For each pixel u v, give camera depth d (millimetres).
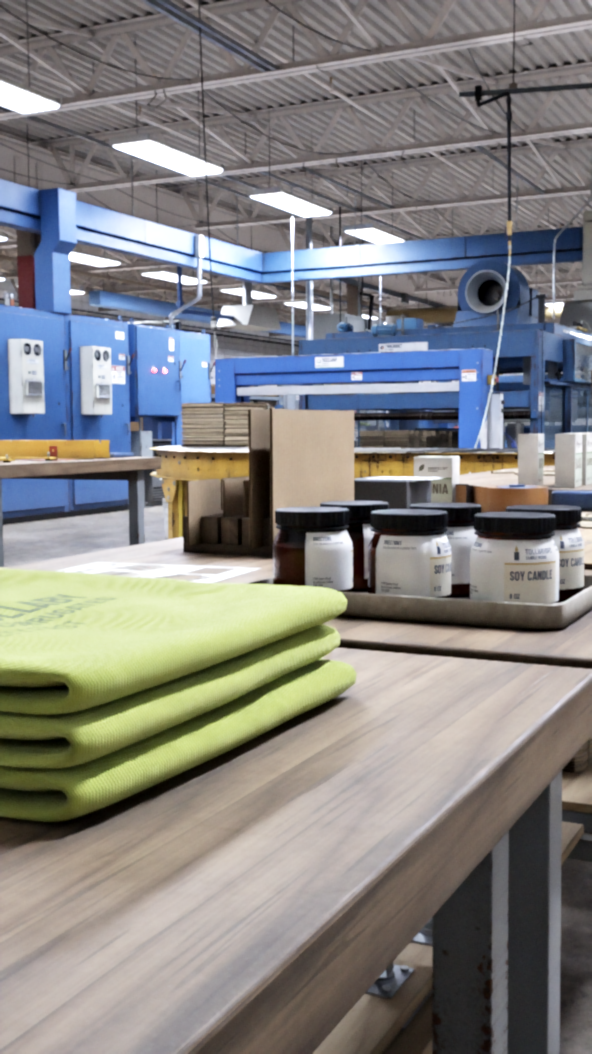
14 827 474
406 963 1565
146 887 411
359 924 408
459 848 509
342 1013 397
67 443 3914
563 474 2267
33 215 12274
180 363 14621
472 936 745
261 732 592
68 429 12654
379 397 11326
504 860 761
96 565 1374
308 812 490
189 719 541
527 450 2295
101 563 1394
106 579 758
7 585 777
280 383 9221
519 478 2305
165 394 14329
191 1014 322
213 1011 324
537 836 876
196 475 5527
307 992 371
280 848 448
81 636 583
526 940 887
